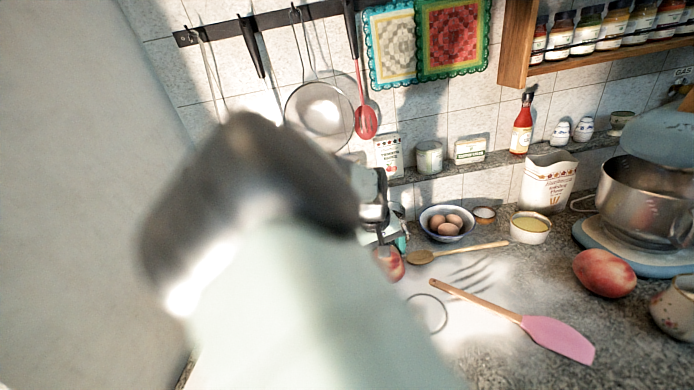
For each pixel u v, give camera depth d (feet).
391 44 1.898
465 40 2.022
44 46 1.278
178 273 0.367
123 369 1.369
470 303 1.747
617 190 1.628
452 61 1.957
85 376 1.196
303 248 0.308
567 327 1.479
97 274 1.328
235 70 2.021
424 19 1.814
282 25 1.868
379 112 2.268
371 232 1.665
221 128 0.353
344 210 0.413
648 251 1.701
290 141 0.447
